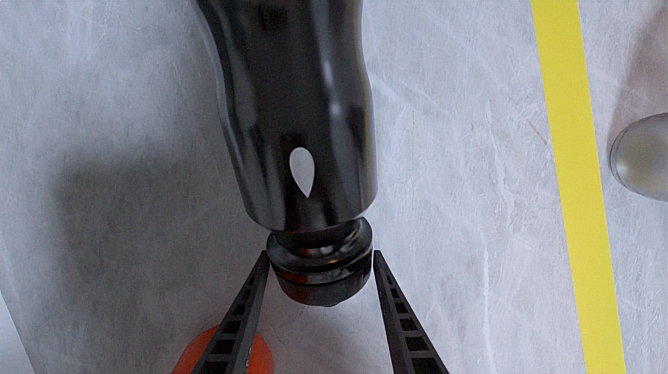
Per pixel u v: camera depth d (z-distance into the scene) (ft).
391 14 0.853
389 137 0.894
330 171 0.479
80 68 0.805
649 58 0.930
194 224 0.879
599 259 0.999
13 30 0.782
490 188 0.939
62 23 0.789
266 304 0.926
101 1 0.790
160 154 0.848
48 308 0.874
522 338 1.012
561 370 1.039
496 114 0.912
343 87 0.448
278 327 0.938
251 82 0.424
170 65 0.822
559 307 1.009
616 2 0.900
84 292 0.877
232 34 0.399
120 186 0.850
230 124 0.469
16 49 0.788
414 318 0.507
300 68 0.414
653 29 0.920
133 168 0.847
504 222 0.956
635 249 1.006
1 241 0.842
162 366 0.923
